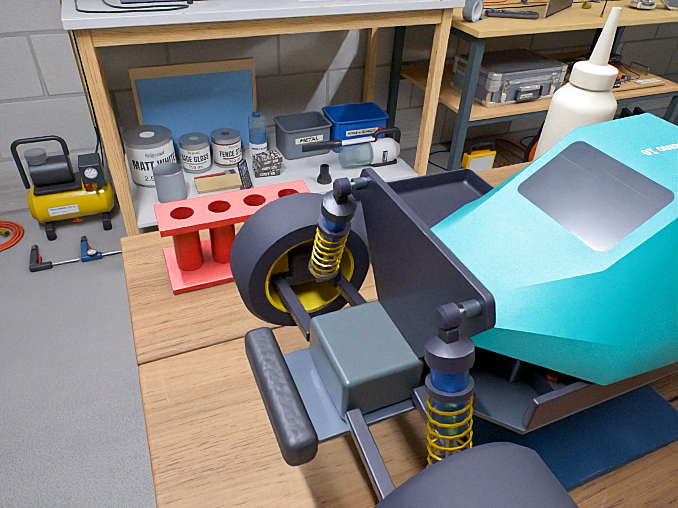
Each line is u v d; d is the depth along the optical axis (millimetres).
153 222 1709
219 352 368
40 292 1701
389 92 2379
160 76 1849
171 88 1890
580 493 295
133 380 1433
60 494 1172
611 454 310
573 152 249
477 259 228
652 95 2260
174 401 334
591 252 217
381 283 242
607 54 442
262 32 1491
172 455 304
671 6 2051
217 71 1917
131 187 1875
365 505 285
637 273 208
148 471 1224
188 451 306
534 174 254
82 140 2014
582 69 448
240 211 411
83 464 1232
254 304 290
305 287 327
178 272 428
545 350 213
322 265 271
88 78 1378
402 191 548
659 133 252
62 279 1756
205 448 308
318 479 296
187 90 1917
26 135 1924
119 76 1929
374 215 233
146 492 1184
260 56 2093
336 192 230
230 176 1939
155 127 1888
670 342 220
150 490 1188
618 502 292
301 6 1465
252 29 1475
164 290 418
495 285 215
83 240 1903
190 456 304
